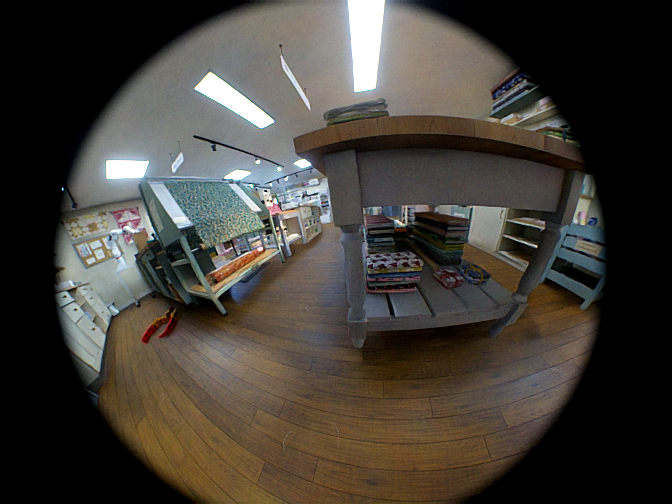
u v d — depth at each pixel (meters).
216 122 1.013
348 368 0.523
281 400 0.403
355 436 0.264
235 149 1.823
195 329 0.812
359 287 0.417
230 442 0.221
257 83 0.696
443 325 0.441
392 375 0.448
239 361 0.581
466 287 0.490
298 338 0.728
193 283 1.156
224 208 1.166
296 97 1.047
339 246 2.314
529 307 0.410
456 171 0.215
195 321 0.909
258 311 1.003
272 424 0.310
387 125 0.164
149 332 0.678
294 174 4.715
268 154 2.523
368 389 0.417
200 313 1.023
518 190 0.168
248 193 1.595
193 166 1.715
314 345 0.671
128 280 1.392
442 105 1.044
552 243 0.160
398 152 0.235
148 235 1.842
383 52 0.467
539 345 0.232
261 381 0.482
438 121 0.135
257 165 2.945
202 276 0.804
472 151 0.178
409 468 0.141
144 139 0.576
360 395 0.400
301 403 0.393
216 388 0.417
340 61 0.596
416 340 0.571
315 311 0.935
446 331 0.554
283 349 0.661
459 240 0.617
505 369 0.260
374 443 0.233
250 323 0.876
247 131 1.468
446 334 0.539
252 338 0.743
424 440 0.199
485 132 0.112
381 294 0.605
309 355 0.615
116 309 1.028
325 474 0.163
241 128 1.344
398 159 0.243
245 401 0.384
